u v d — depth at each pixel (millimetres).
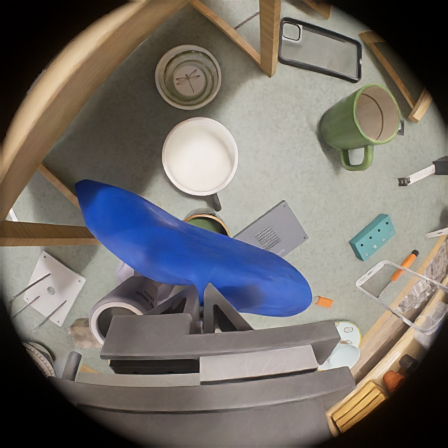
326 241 375
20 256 316
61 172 304
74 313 345
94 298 344
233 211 346
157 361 73
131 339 70
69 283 330
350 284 397
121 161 312
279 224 345
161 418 53
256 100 319
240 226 351
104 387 56
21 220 307
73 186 310
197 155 317
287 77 318
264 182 343
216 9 286
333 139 310
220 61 303
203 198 336
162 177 324
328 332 72
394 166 366
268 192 347
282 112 327
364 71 329
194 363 73
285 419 53
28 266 321
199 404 54
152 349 68
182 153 311
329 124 302
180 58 285
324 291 393
